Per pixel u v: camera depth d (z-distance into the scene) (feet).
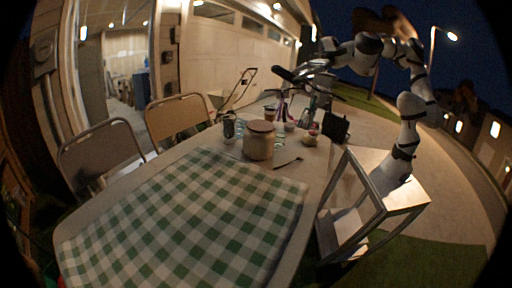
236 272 0.744
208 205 1.217
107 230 0.711
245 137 1.797
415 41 1.031
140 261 0.632
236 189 1.421
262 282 0.693
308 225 1.123
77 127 2.148
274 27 10.848
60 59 1.013
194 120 3.018
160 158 1.692
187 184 1.391
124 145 1.798
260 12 7.691
